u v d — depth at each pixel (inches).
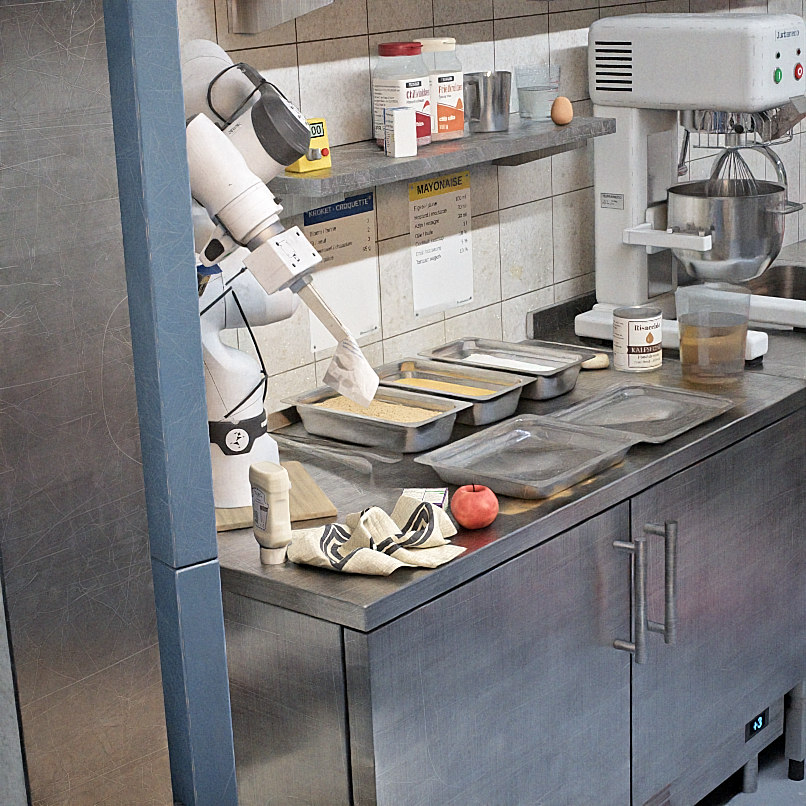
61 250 42.54
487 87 129.23
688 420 122.60
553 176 148.55
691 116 138.39
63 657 44.54
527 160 138.87
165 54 45.95
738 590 126.35
